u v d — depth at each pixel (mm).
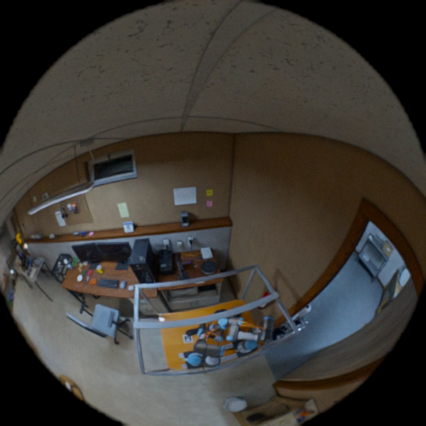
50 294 928
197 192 1731
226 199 1884
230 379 786
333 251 480
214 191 1780
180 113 463
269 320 626
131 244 1707
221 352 484
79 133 266
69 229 1387
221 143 1465
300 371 528
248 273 1528
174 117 523
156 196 1617
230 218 1983
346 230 402
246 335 594
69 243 1359
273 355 1042
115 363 656
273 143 844
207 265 1674
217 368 341
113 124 382
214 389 632
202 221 1911
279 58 56
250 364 981
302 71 64
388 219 150
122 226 1688
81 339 672
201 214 1913
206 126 937
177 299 1649
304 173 637
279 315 894
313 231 625
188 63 99
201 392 574
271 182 974
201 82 173
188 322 553
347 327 867
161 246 1849
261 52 55
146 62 70
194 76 148
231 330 653
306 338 1125
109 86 94
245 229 1535
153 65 85
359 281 1639
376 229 1689
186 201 1751
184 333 888
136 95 186
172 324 532
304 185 657
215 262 1775
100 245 1329
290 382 396
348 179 357
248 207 1410
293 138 641
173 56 72
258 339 544
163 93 217
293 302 753
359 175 289
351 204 364
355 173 309
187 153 1442
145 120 490
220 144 1469
